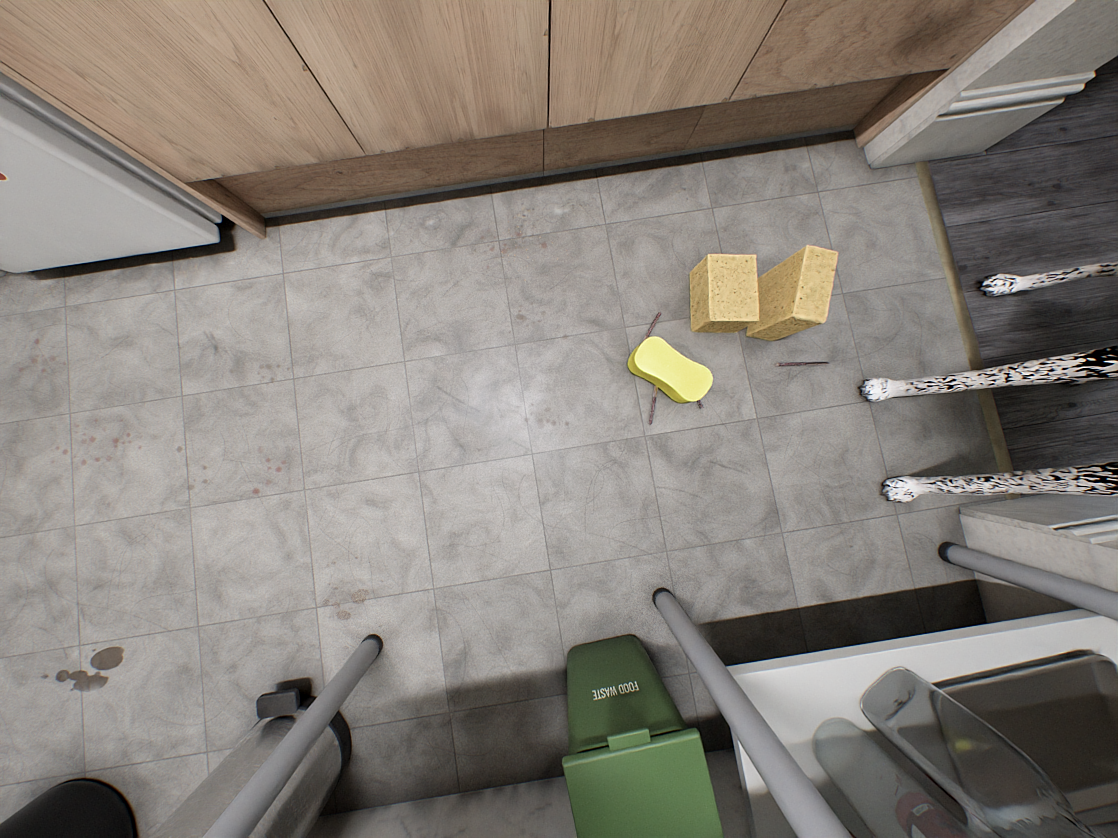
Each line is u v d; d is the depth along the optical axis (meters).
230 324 0.638
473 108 0.454
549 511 0.605
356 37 0.356
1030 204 0.649
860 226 0.647
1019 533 0.526
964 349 0.626
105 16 0.311
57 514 0.609
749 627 0.587
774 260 0.642
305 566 0.599
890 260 0.641
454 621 0.590
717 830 0.368
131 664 0.587
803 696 0.428
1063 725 0.422
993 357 0.625
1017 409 0.616
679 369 0.566
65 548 0.604
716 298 0.563
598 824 0.369
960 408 0.617
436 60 0.389
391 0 0.331
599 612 0.590
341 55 0.370
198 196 0.529
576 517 0.604
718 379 0.624
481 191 0.657
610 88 0.456
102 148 0.453
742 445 0.613
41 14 0.303
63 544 0.605
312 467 0.614
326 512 0.607
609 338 0.631
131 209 0.505
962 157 0.658
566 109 0.477
